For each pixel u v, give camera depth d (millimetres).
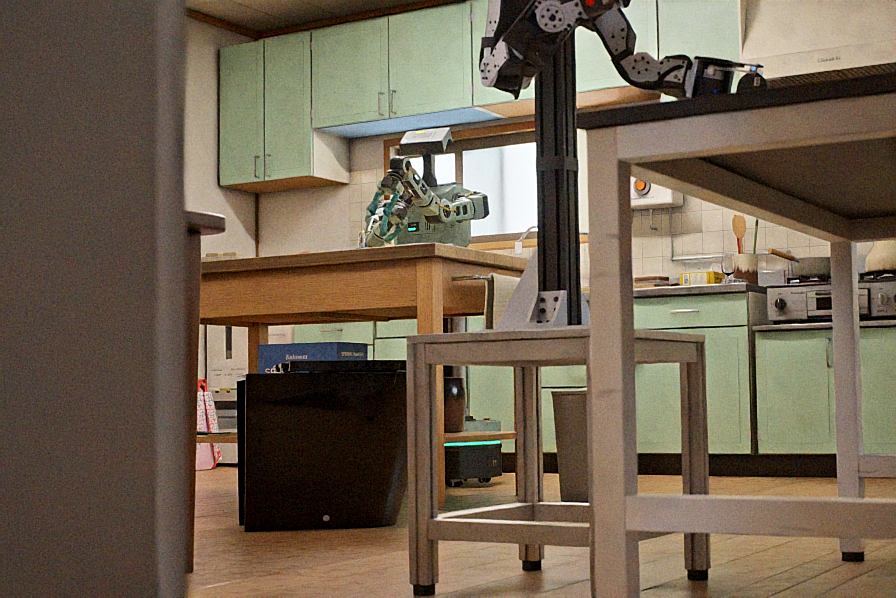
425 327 4441
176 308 837
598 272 1871
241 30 7966
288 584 2664
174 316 836
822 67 5778
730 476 5943
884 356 5601
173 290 836
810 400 5748
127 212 816
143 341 819
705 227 6613
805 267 5939
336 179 7595
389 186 5003
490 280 4576
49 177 780
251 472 3718
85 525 783
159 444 822
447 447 5445
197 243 2901
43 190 776
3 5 764
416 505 2494
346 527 3792
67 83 791
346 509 3786
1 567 744
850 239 2907
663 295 6103
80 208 793
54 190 781
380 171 7599
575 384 6312
